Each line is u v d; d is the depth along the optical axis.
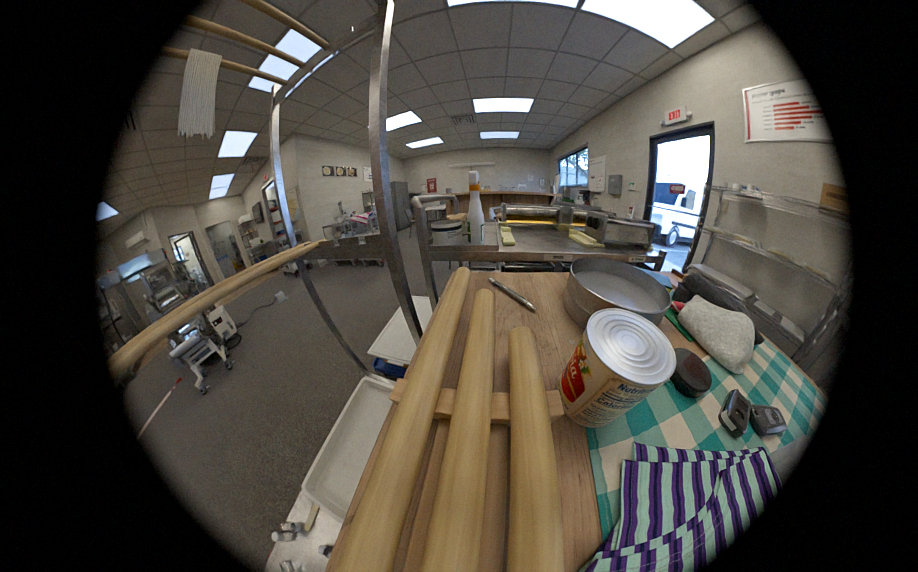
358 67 0.812
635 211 1.693
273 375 0.521
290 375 0.588
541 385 0.098
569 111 2.089
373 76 0.140
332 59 0.539
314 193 2.240
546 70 1.145
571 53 0.746
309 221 2.235
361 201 3.766
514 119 2.839
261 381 0.428
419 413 0.081
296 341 0.882
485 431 0.072
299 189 1.871
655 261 0.362
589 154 2.626
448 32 0.641
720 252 0.485
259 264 0.192
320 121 1.498
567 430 0.086
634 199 1.671
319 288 1.794
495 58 1.047
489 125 3.245
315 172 2.136
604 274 0.282
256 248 2.178
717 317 0.081
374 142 0.200
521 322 0.231
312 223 2.316
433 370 0.117
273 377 0.508
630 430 0.062
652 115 0.852
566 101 1.775
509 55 0.977
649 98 0.758
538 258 0.420
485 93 1.863
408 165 5.722
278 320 1.055
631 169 1.584
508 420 0.089
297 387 0.536
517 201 2.297
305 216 2.122
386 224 0.264
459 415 0.081
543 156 5.052
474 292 0.315
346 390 0.646
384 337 0.814
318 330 1.067
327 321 0.460
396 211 5.087
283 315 1.149
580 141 2.828
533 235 0.576
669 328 0.146
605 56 0.605
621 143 1.615
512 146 4.987
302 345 0.864
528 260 0.426
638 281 0.227
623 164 1.727
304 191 1.991
